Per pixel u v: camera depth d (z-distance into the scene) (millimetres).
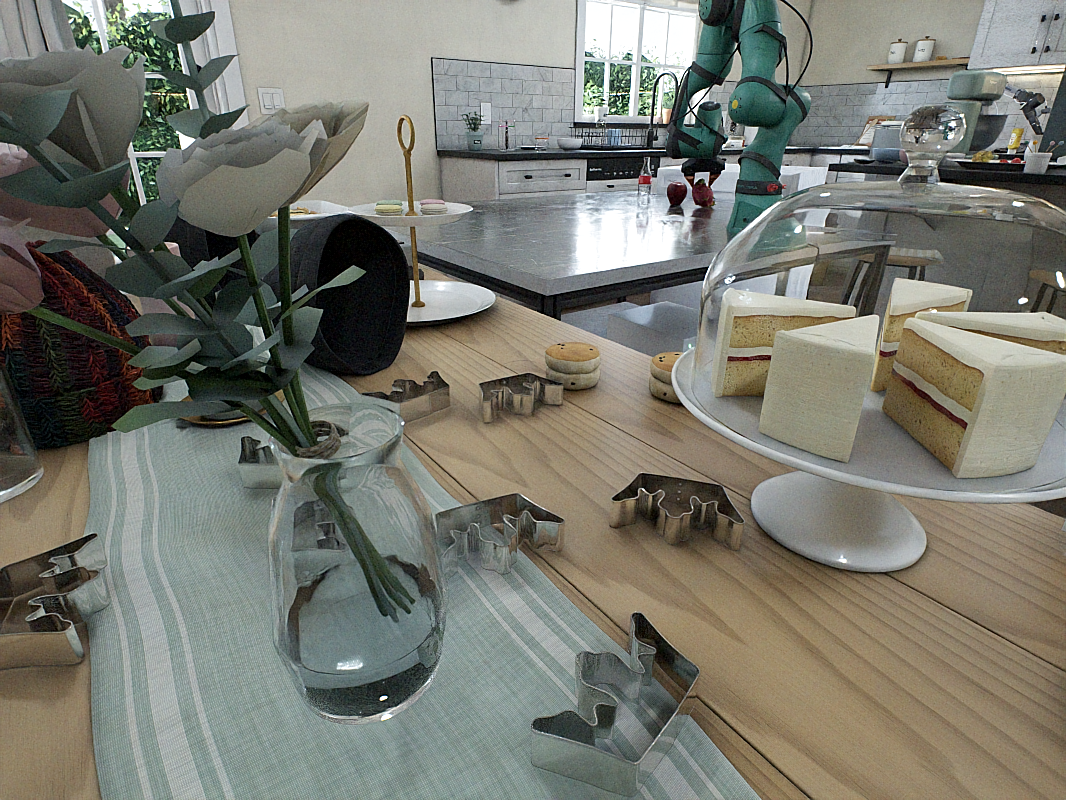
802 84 5197
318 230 707
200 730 312
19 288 186
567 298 1251
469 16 3369
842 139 5028
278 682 340
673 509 500
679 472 554
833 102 5018
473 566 430
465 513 460
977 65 3917
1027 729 318
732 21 1681
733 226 1749
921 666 355
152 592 403
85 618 379
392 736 310
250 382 229
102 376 599
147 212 181
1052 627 384
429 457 578
